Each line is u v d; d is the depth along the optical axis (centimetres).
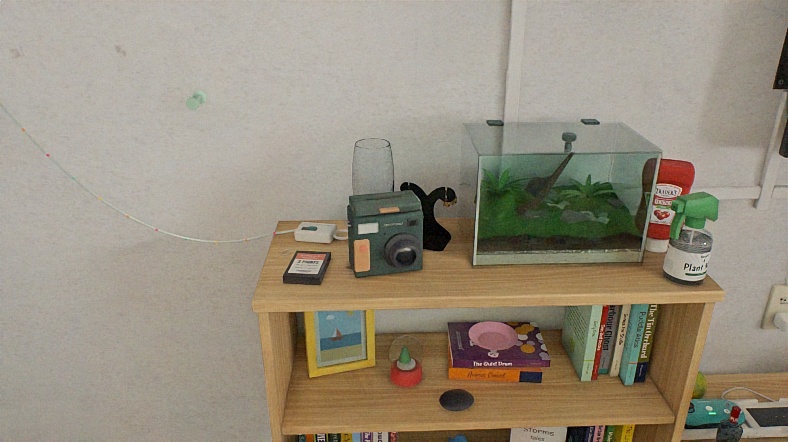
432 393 116.3
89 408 144.0
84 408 144.0
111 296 131.8
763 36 114.2
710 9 111.8
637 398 114.9
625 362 117.6
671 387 111.9
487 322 127.6
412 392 116.6
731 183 126.4
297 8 109.1
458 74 115.0
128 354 138.2
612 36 113.2
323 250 111.2
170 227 125.7
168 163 120.0
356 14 109.9
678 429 111.1
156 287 131.3
